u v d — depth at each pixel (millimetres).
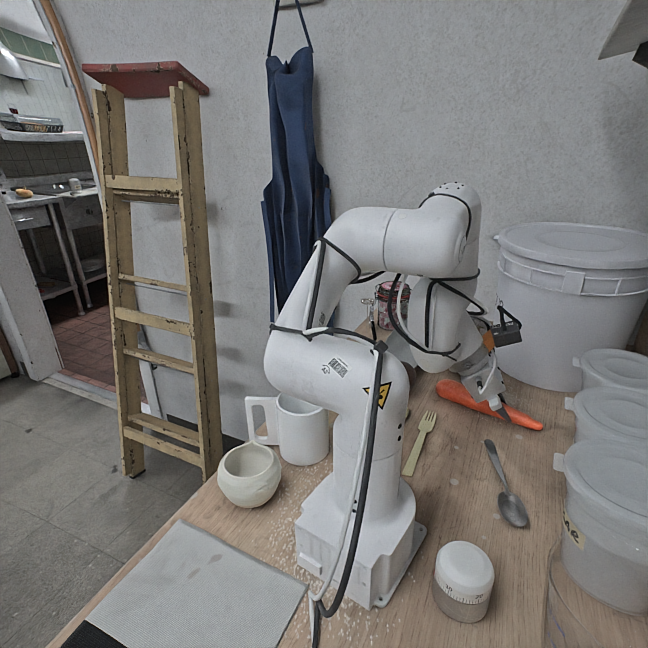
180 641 470
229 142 1350
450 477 672
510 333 705
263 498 606
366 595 484
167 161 1491
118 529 1652
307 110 1111
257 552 564
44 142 3624
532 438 748
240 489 588
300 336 482
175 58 1317
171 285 1454
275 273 1418
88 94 1529
